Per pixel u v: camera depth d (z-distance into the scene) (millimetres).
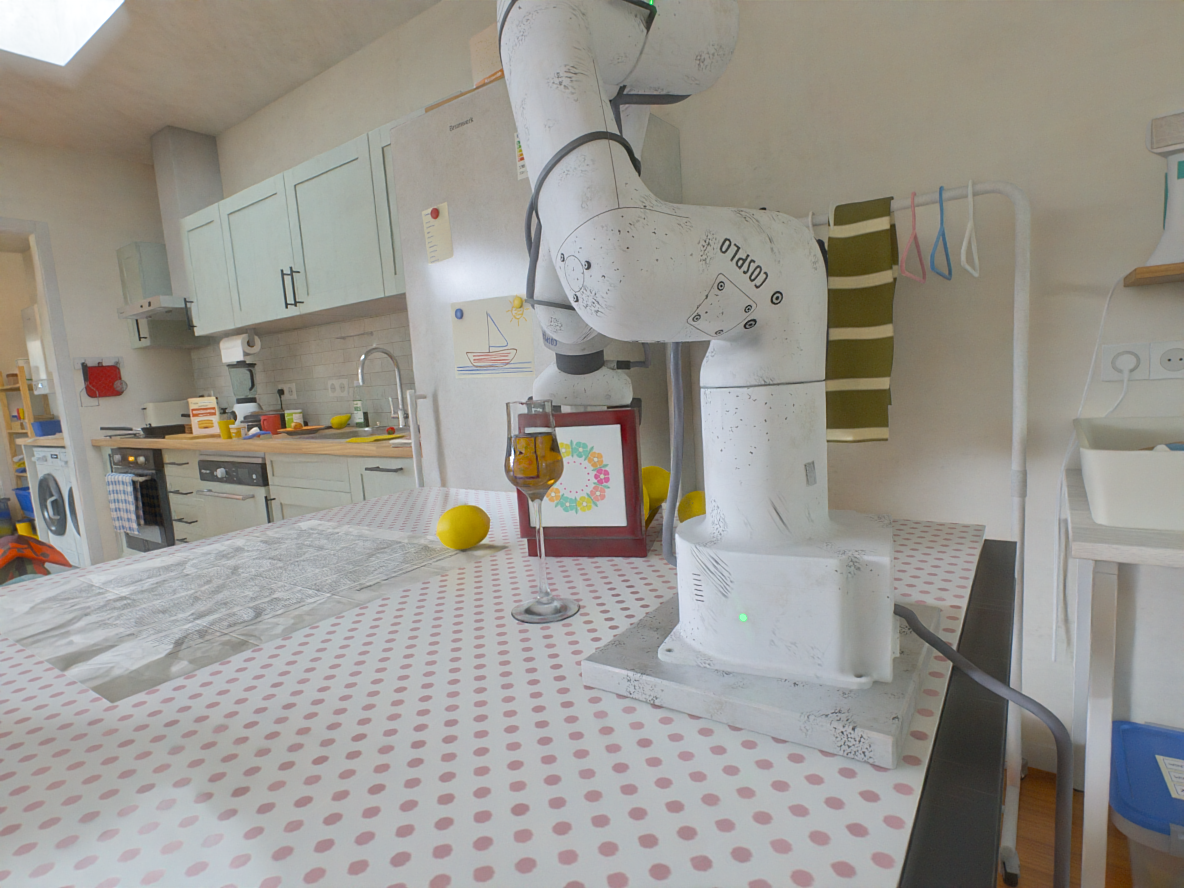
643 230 331
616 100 458
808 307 381
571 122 344
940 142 1591
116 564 827
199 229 3207
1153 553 923
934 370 1671
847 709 339
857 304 1481
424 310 1834
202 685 460
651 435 1878
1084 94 1418
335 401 3290
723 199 1938
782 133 1810
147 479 3276
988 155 1537
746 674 384
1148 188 1379
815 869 257
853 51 1675
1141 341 1422
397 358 2947
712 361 407
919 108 1607
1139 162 1381
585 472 673
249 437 2745
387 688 437
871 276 1464
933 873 254
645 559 691
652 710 385
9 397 5925
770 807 295
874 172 1687
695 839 278
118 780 351
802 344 382
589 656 424
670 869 262
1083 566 1484
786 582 370
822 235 1786
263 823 307
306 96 3075
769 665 381
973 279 1592
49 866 288
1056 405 1529
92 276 3746
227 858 286
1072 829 1439
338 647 512
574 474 676
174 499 3258
